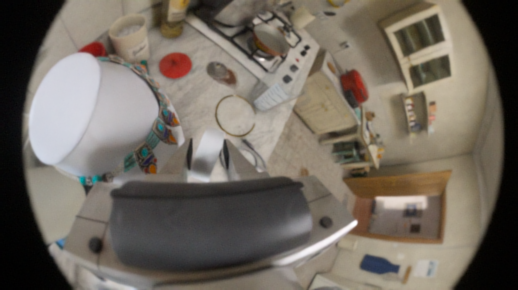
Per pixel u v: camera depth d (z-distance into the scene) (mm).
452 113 703
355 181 2173
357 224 2686
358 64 1277
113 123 76
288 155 1675
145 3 167
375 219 3386
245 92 420
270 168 1498
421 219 1961
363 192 2359
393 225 2699
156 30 271
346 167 2438
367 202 3228
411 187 1395
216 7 205
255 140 410
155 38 271
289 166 1654
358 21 873
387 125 1676
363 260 1499
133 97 105
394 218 2817
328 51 1335
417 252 816
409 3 369
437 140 1136
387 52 940
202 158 108
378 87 1340
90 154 55
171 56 289
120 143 87
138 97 114
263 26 434
